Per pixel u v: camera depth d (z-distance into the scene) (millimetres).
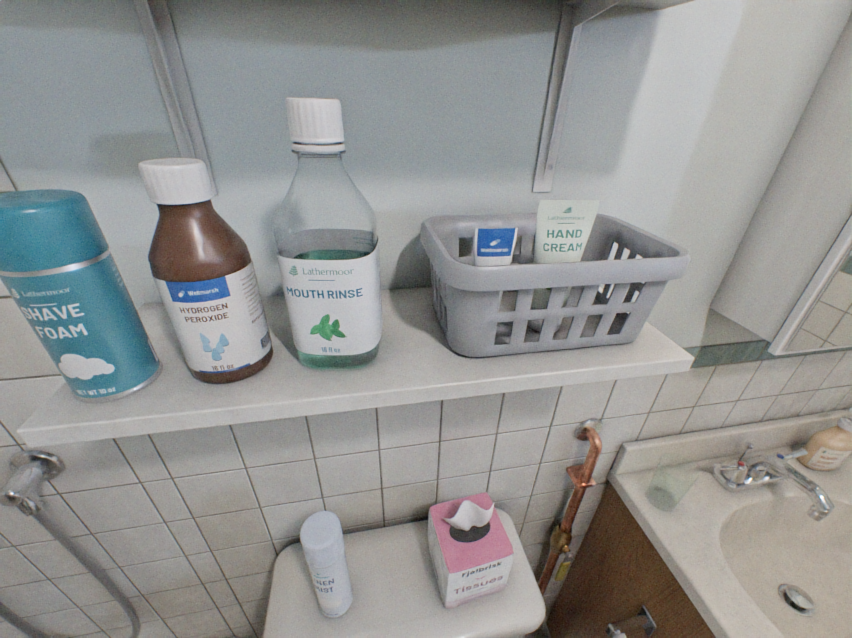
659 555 708
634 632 797
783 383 780
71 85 322
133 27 311
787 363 745
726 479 783
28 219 223
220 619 822
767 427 825
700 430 811
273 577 658
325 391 311
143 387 306
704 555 663
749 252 549
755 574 768
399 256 464
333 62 349
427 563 681
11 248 225
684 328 635
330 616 601
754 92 445
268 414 302
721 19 396
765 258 528
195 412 287
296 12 326
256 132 366
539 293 378
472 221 423
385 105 376
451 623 605
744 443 838
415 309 438
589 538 941
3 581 622
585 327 411
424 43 356
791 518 811
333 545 507
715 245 555
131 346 291
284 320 407
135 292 423
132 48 317
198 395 302
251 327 304
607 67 399
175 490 592
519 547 713
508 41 369
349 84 361
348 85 361
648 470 815
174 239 254
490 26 359
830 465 816
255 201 398
